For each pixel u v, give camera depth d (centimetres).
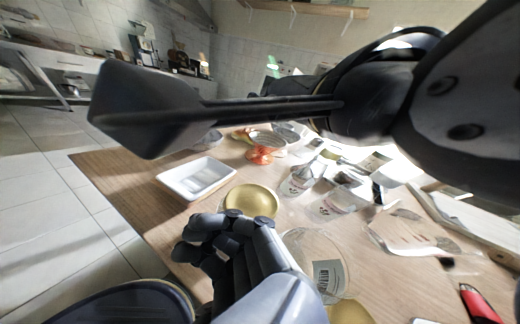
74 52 146.6
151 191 22.2
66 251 62.6
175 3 170.2
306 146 62.2
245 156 39.4
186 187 22.4
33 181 84.9
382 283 19.2
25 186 81.3
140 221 18.0
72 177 93.7
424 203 41.9
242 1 192.5
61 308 49.8
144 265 65.3
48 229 67.5
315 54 193.5
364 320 14.4
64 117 150.6
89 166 23.2
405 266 22.4
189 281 14.3
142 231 17.1
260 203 14.7
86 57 142.6
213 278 8.3
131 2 170.9
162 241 16.7
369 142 5.4
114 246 68.4
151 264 66.3
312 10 165.6
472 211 44.5
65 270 57.7
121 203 19.3
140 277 61.7
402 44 338.4
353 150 350.8
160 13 195.3
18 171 87.8
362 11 142.5
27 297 49.9
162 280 52.7
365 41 162.7
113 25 172.9
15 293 50.0
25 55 120.3
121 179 22.7
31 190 80.3
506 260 27.6
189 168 24.6
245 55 246.1
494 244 32.5
